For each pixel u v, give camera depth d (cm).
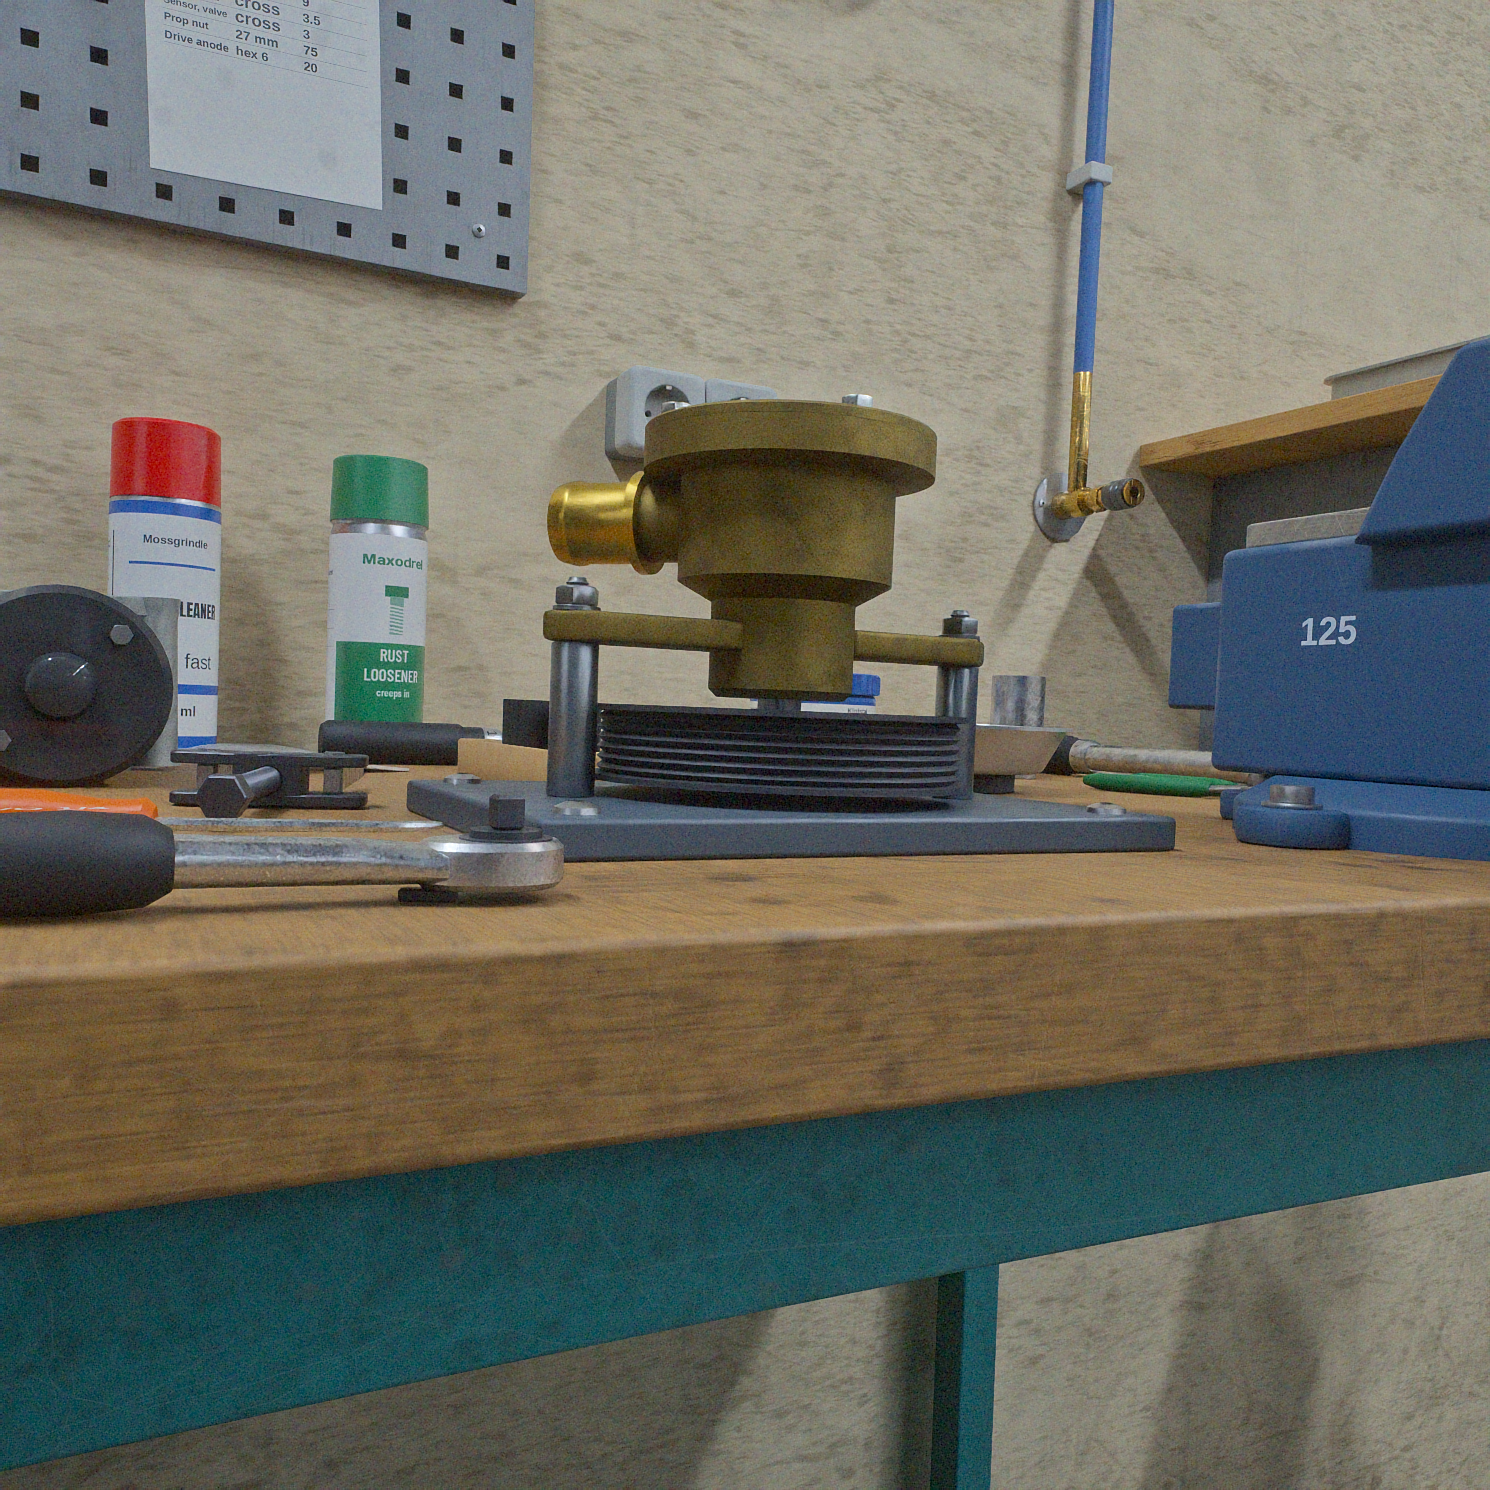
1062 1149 31.8
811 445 40.4
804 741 39.7
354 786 59.8
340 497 83.9
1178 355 127.9
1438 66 142.6
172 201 85.2
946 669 48.8
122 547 79.1
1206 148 128.1
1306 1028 32.0
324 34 88.9
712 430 41.1
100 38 83.0
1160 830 43.7
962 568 117.5
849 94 109.6
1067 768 103.8
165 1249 22.6
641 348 102.3
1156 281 126.1
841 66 109.2
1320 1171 36.1
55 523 84.5
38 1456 21.9
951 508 116.6
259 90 87.2
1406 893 35.0
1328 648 52.7
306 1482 95.0
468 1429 100.3
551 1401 103.3
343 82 89.6
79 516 85.1
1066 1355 127.8
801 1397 114.0
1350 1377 147.1
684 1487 109.2
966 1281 113.5
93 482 85.4
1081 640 124.2
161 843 23.5
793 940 25.3
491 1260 25.3
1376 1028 33.2
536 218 97.9
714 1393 110.0
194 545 80.2
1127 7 122.7
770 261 107.1
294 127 88.3
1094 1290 129.1
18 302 83.0
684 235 103.5
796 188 107.8
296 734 91.9
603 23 99.6
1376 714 50.7
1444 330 145.5
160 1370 22.7
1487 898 35.2
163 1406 22.7
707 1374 109.6
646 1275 26.8
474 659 97.4
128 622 53.0
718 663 44.5
